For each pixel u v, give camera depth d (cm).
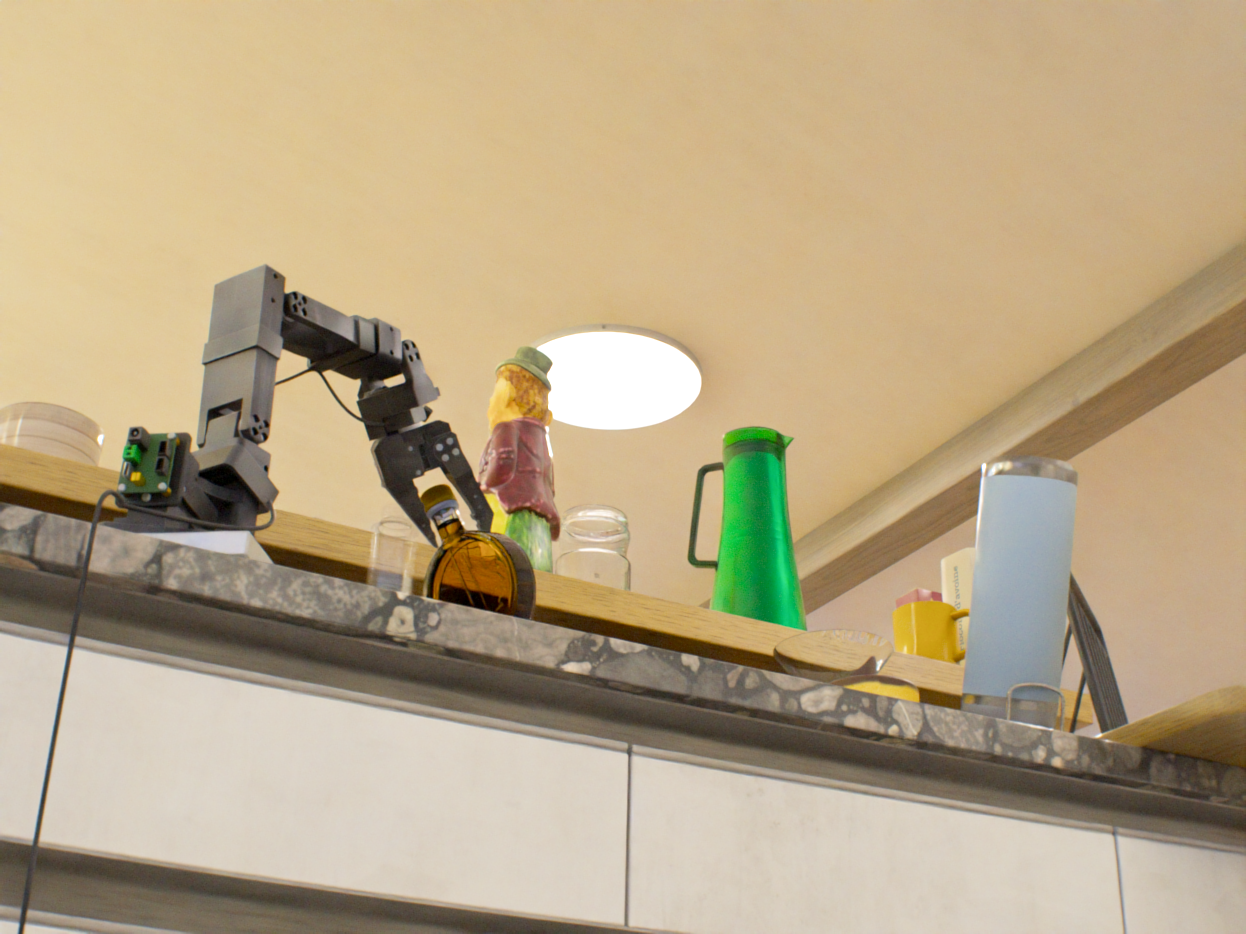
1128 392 310.1
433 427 124.2
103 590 86.1
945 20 234.4
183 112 257.2
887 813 105.8
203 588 87.2
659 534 403.3
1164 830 124.5
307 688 89.2
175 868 81.4
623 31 238.7
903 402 339.6
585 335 314.2
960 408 341.4
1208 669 487.5
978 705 121.7
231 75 248.9
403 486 123.7
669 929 94.0
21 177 273.2
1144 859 115.8
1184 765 120.1
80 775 80.7
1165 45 237.1
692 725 104.9
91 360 330.5
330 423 353.8
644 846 95.6
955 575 197.4
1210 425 345.4
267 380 106.6
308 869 84.7
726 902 96.7
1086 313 306.1
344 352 117.9
